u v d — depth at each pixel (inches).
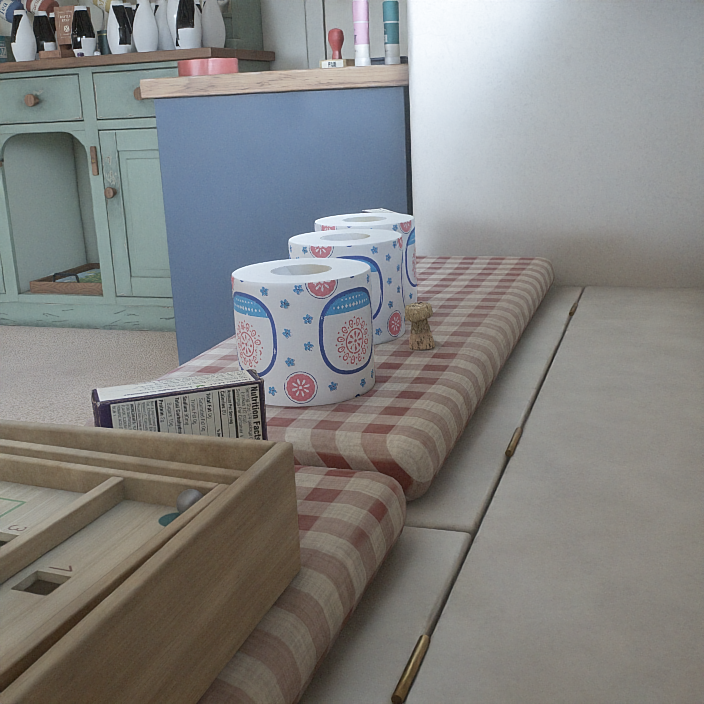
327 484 21.02
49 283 125.95
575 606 18.88
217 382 19.22
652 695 15.97
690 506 23.09
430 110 49.56
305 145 54.29
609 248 48.54
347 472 21.64
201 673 13.53
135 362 107.07
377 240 32.26
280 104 54.11
